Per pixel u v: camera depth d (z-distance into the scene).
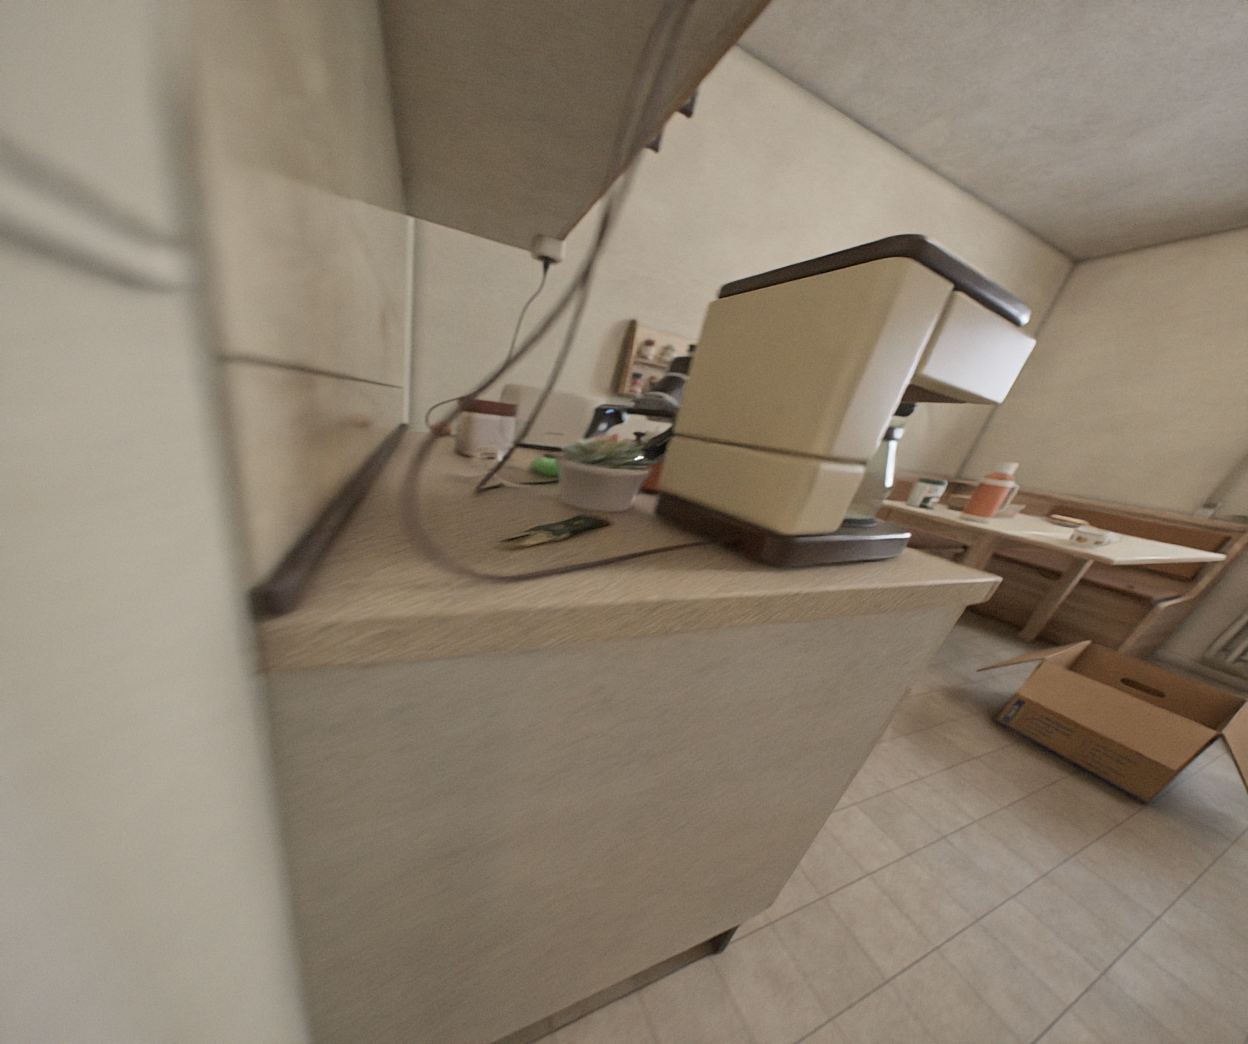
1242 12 1.078
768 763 0.421
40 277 0.077
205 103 0.116
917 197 1.851
